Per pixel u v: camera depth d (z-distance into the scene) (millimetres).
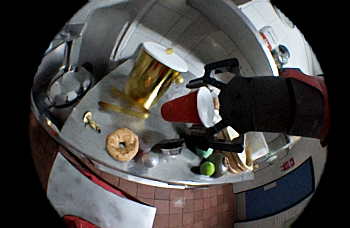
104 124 219
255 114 84
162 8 276
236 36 307
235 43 409
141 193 824
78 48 317
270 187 1114
